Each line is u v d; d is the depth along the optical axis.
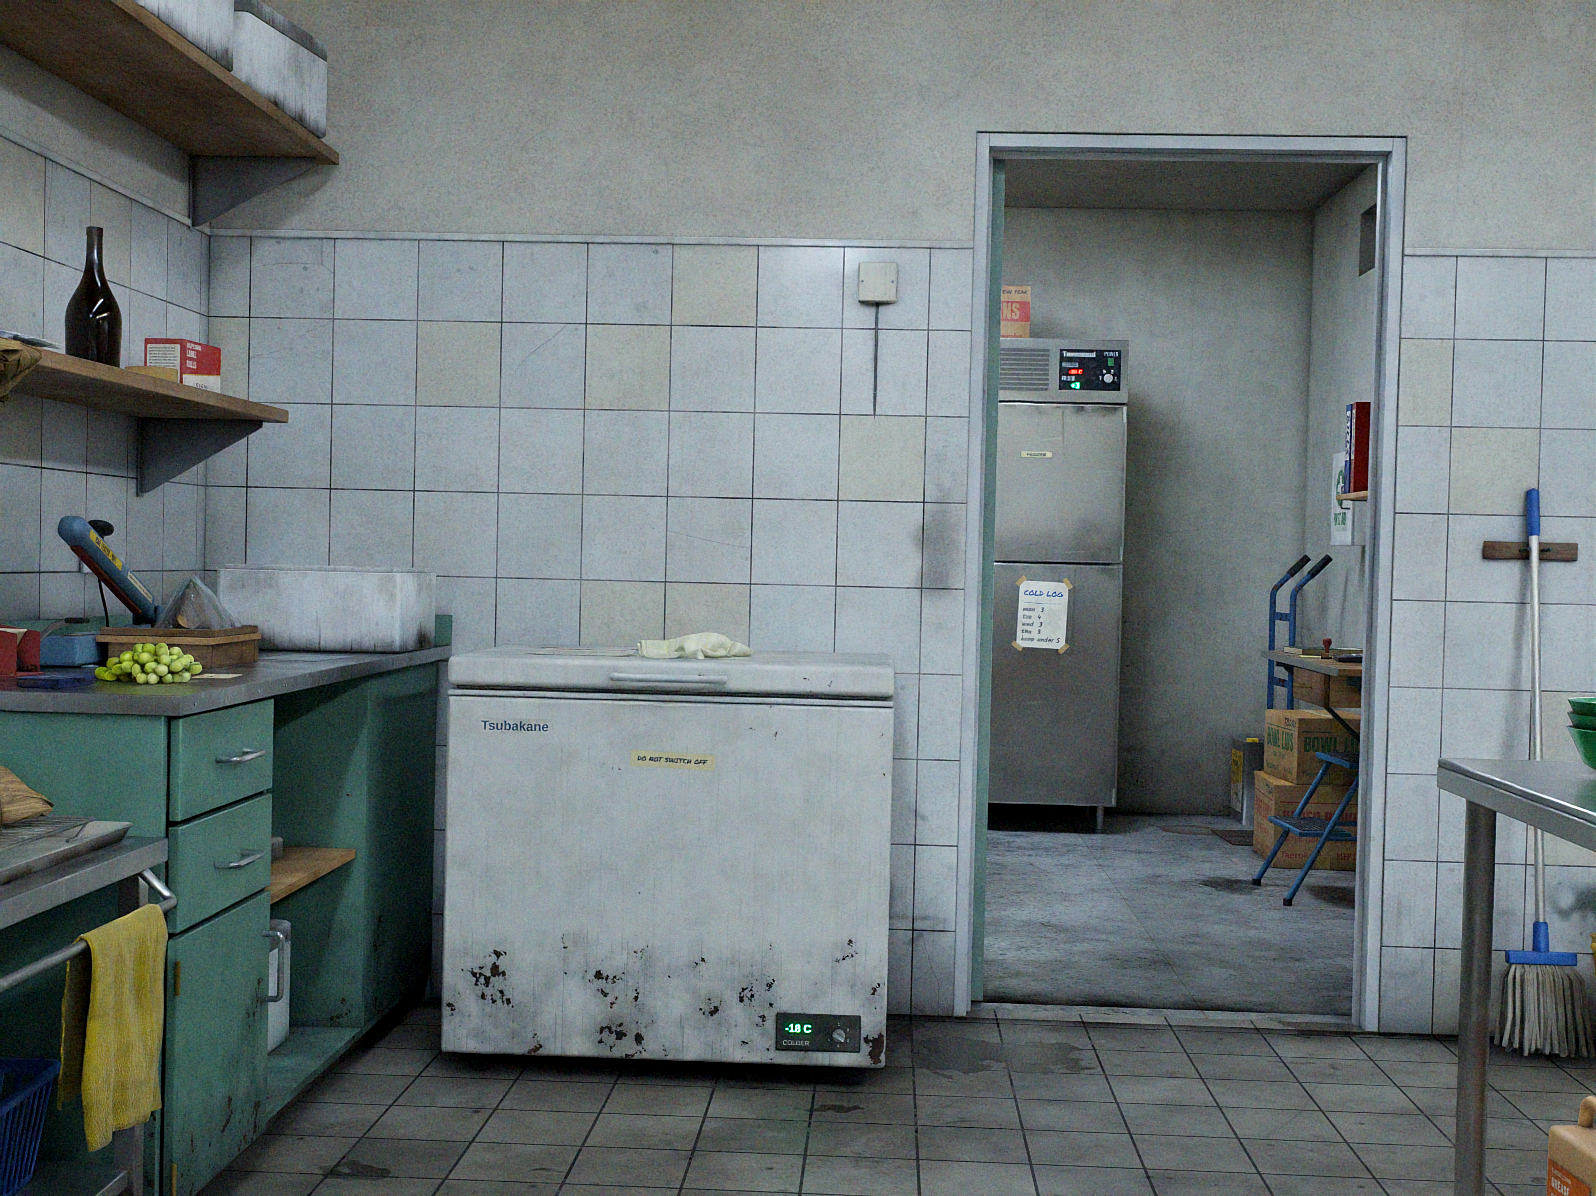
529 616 4.373
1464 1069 2.402
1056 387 7.289
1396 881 4.287
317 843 3.799
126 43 3.325
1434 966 4.287
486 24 4.347
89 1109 2.296
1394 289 4.266
